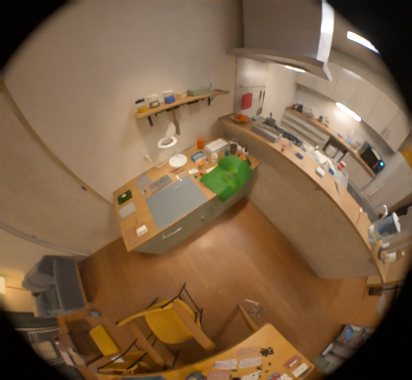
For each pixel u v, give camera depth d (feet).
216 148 3.313
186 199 2.689
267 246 3.984
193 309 2.997
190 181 2.962
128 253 4.355
